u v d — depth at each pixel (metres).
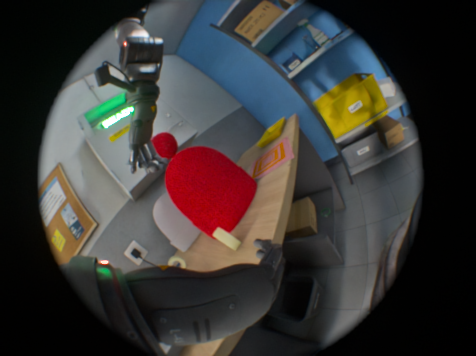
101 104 0.352
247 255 0.197
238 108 1.270
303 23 0.338
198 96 0.995
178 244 0.421
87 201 0.344
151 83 0.145
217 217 0.288
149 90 0.144
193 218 0.298
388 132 0.457
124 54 0.088
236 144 1.021
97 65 0.399
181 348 0.075
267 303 0.052
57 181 0.231
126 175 0.370
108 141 0.352
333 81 0.717
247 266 0.062
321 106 0.915
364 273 0.359
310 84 0.861
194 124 0.855
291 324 0.445
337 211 0.879
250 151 0.839
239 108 1.281
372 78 0.312
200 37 0.861
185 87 0.950
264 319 0.562
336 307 0.341
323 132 1.113
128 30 0.079
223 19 0.448
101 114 0.398
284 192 0.251
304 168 0.806
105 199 0.407
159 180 0.598
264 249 0.113
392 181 0.482
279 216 0.214
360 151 0.729
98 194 0.390
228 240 0.211
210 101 1.057
